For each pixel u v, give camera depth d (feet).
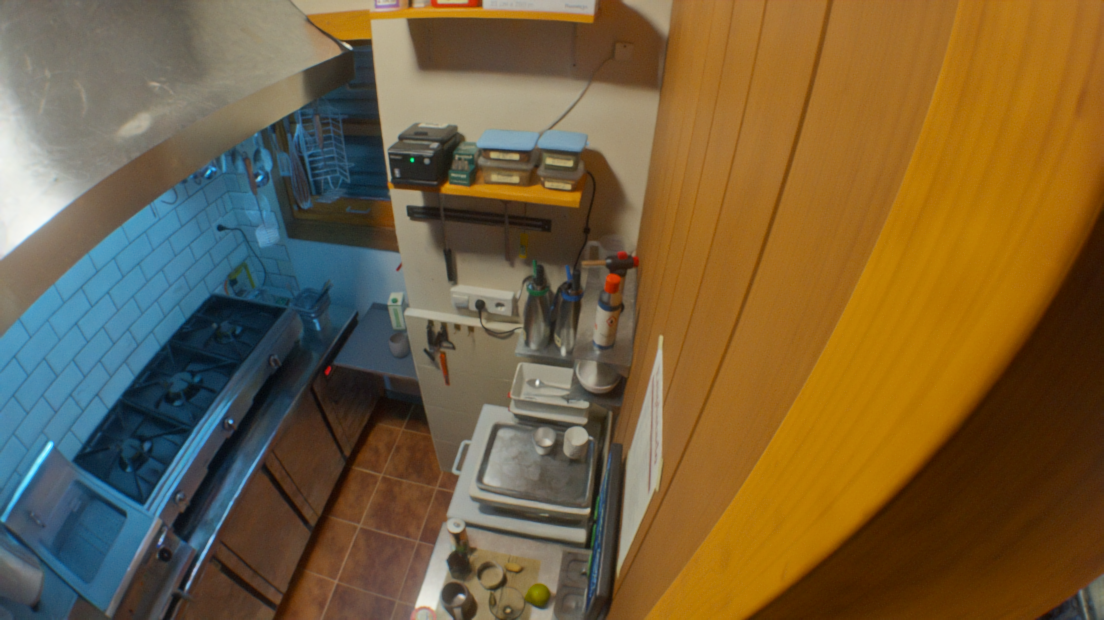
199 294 6.671
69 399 4.175
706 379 1.150
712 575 0.655
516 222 5.036
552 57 3.964
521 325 5.994
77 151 1.946
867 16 0.458
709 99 1.551
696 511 1.010
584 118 4.279
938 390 0.260
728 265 1.088
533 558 4.565
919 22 0.350
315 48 4.072
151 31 2.659
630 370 3.585
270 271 7.987
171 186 2.588
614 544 2.541
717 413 0.997
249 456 5.308
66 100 1.957
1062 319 0.174
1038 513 0.294
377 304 7.997
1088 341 0.177
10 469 3.093
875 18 0.439
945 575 0.382
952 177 0.263
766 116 0.881
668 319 1.971
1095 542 0.342
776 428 0.655
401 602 6.486
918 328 0.294
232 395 5.363
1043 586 0.434
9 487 3.029
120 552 3.205
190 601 3.691
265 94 3.347
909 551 0.343
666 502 1.370
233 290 7.419
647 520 1.646
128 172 2.198
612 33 3.754
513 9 3.197
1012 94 0.195
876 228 0.447
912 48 0.369
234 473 5.081
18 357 3.363
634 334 3.710
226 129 3.006
